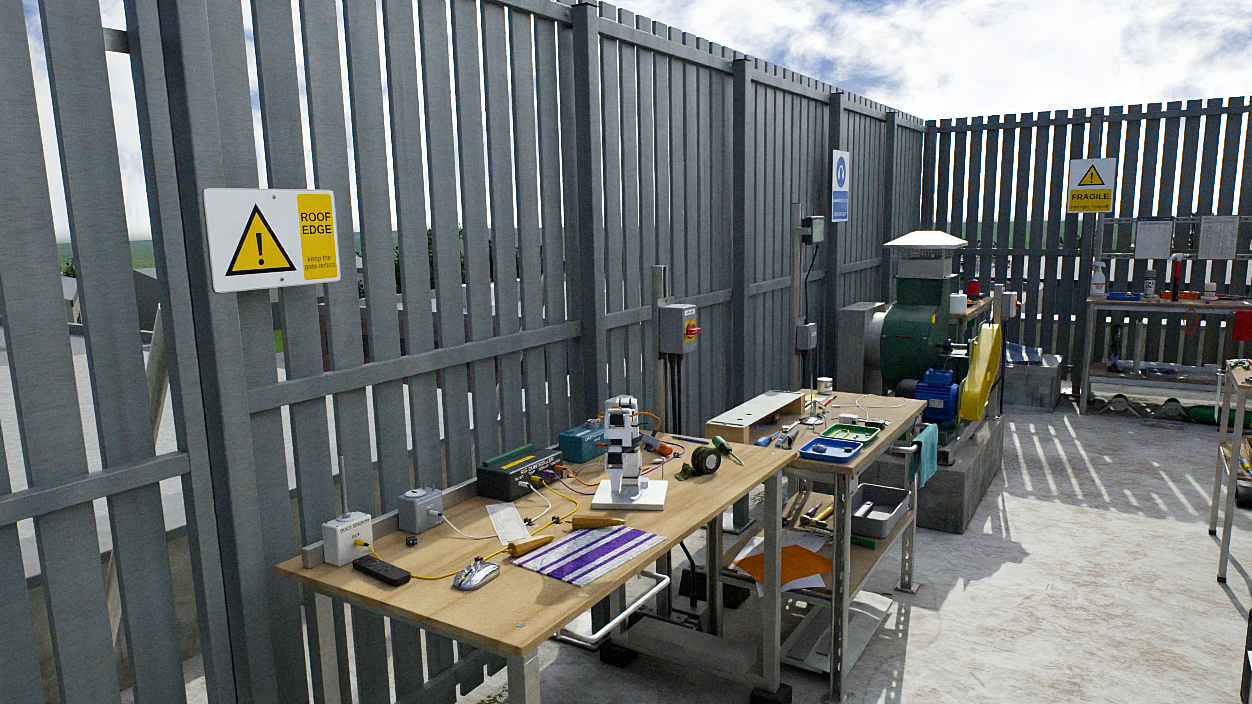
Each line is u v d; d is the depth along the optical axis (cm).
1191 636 286.4
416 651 224.8
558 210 264.3
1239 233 583.1
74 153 141.2
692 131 337.1
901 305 453.2
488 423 243.1
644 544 173.9
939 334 453.6
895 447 278.7
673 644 260.4
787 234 435.1
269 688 175.5
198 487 160.3
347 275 196.0
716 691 260.0
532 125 250.1
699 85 339.6
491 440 244.8
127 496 153.0
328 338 194.0
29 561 250.8
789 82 413.9
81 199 142.7
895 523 301.3
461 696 260.5
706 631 294.7
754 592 326.8
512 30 239.5
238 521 166.5
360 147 196.4
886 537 292.1
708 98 347.0
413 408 217.4
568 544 174.8
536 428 263.0
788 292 442.6
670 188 327.3
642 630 268.7
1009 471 467.9
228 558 168.8
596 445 237.2
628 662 275.8
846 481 240.1
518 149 245.4
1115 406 584.0
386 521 182.9
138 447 154.1
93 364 146.4
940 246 441.8
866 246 562.8
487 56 231.2
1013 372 607.5
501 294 243.7
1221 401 619.1
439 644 232.3
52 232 139.3
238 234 161.6
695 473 218.9
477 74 228.3
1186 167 593.3
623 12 287.6
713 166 355.6
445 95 218.6
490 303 239.9
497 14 233.4
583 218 267.3
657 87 310.9
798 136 438.1
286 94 178.7
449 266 224.6
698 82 339.5
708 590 271.5
